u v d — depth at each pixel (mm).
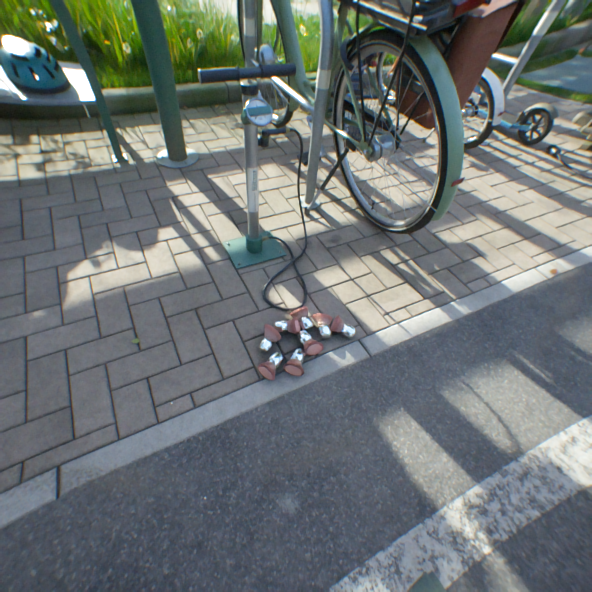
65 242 1377
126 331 1123
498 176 1979
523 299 1342
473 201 1786
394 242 1527
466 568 783
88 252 1348
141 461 872
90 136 1958
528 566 804
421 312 1265
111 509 804
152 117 2176
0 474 847
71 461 866
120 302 1199
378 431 963
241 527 796
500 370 1122
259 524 802
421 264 1437
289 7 1570
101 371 1026
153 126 2094
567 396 1079
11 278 1236
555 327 1259
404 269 1412
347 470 891
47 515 796
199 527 791
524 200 1826
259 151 1984
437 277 1392
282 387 1028
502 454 947
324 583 744
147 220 1504
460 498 867
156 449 893
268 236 1414
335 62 1399
